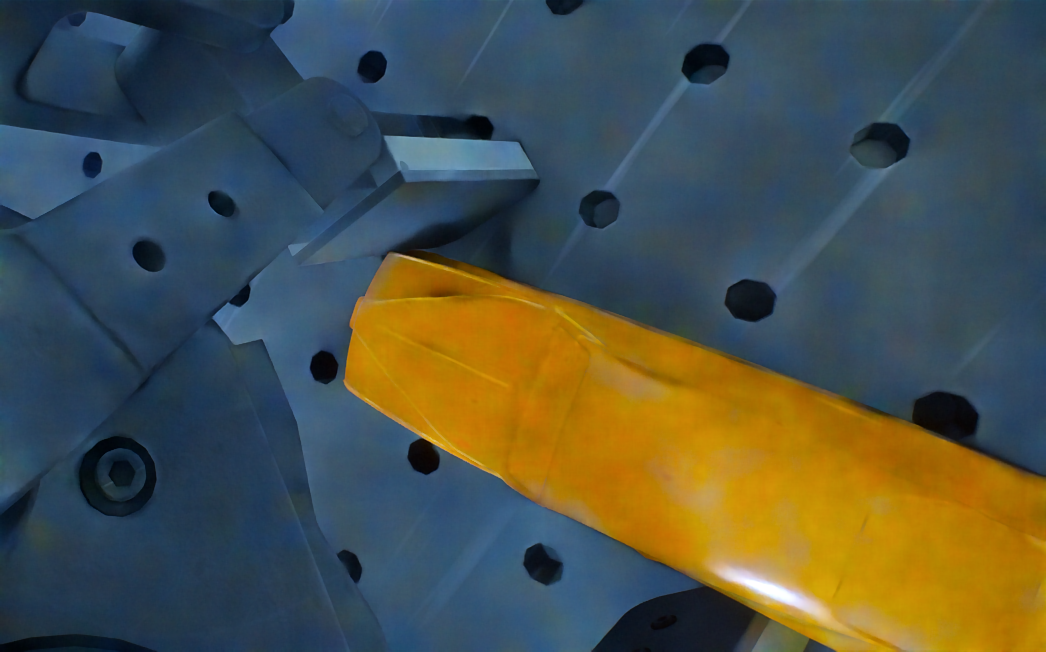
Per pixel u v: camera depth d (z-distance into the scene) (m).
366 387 0.115
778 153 0.113
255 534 0.054
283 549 0.055
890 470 0.082
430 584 0.133
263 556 0.054
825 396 0.091
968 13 0.105
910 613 0.080
